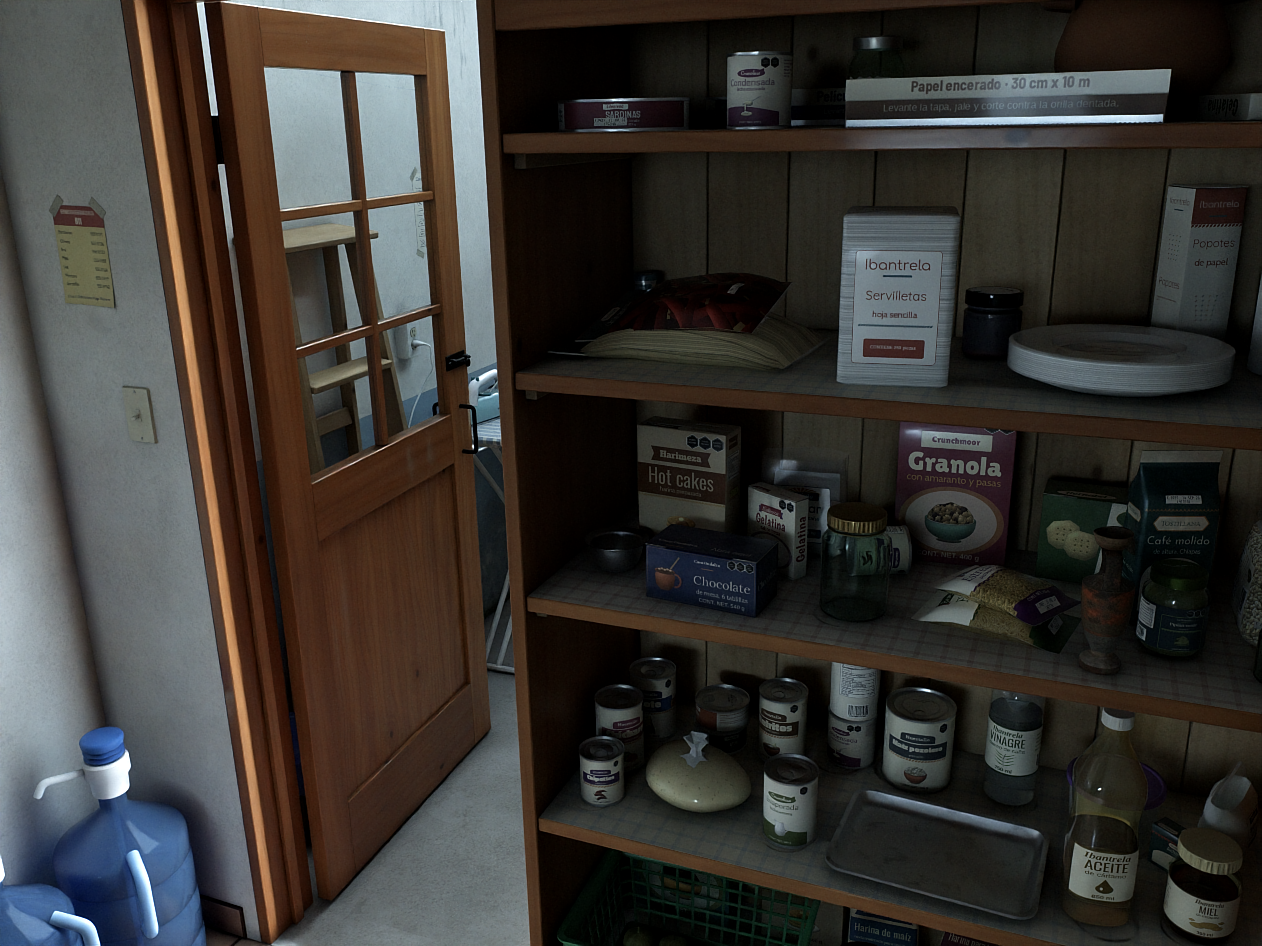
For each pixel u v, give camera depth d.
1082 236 1.405
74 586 2.390
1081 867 1.294
